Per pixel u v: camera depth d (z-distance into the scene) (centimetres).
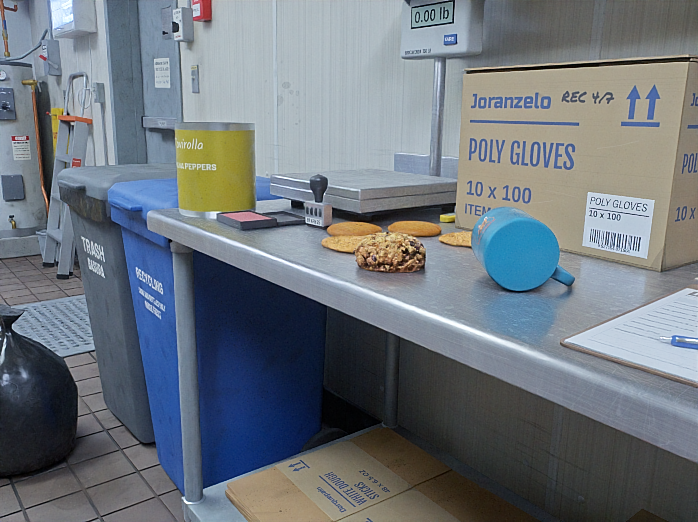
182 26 260.9
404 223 109.2
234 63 240.2
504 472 157.7
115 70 351.0
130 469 191.6
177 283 130.7
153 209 140.0
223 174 119.7
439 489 143.2
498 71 102.7
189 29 262.8
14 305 348.1
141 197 149.8
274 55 216.7
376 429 171.7
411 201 122.2
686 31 110.4
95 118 388.1
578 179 92.4
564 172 94.2
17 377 181.6
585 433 137.4
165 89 334.7
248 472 155.3
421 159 159.3
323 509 135.4
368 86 179.8
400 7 165.5
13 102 438.8
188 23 262.0
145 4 341.1
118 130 358.3
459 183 112.1
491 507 137.0
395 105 171.9
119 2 345.5
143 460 196.6
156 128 351.9
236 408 159.2
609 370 51.5
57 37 394.9
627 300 71.1
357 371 202.4
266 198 149.5
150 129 359.3
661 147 81.8
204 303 146.7
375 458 155.6
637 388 48.8
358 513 134.2
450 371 168.4
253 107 233.1
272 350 161.3
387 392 176.1
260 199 148.5
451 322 63.9
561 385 53.8
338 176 135.7
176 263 129.7
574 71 90.7
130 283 175.5
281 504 136.9
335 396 212.4
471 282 77.7
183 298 131.3
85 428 215.8
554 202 96.3
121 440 208.3
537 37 134.1
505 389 153.9
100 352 216.4
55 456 189.4
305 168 211.0
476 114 106.9
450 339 63.8
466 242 98.1
